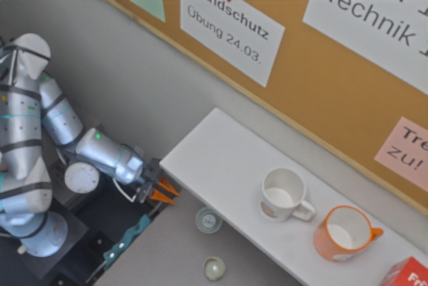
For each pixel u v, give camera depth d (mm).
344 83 573
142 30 915
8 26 1702
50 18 1278
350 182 768
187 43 786
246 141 870
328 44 544
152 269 1299
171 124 1199
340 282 725
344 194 812
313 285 721
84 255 1609
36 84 1104
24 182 1021
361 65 530
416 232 734
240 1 602
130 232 1439
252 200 800
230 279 1288
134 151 1145
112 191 2393
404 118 542
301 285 1284
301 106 677
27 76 1078
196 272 1297
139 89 1179
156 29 832
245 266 1310
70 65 1481
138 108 1301
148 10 800
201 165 838
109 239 2234
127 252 1325
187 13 716
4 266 2160
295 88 655
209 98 920
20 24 1557
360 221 706
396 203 716
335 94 601
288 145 827
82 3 1036
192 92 958
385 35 474
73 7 1093
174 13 745
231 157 849
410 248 759
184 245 1340
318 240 724
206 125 889
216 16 665
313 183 823
